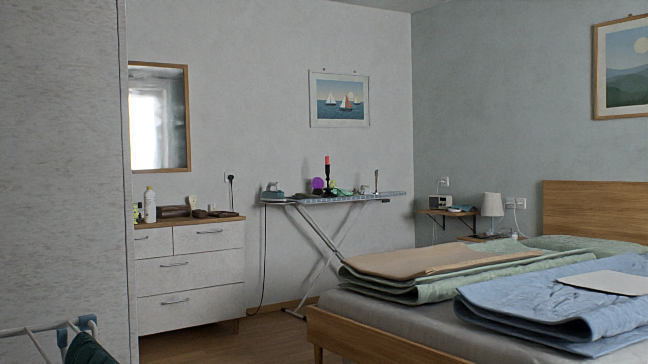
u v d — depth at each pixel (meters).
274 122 4.575
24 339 1.168
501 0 4.498
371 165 5.114
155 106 4.044
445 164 5.053
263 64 4.511
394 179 5.262
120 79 1.262
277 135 4.592
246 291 4.471
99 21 1.234
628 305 2.072
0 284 1.142
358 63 5.013
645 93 3.629
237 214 3.953
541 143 4.262
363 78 5.036
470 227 4.852
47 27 1.179
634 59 3.675
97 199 1.239
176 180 4.149
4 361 1.149
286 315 4.463
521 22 4.358
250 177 4.470
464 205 4.840
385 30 5.169
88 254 1.231
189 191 4.204
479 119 4.725
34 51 1.167
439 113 5.085
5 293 1.147
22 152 1.159
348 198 4.456
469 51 4.780
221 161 4.336
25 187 1.163
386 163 5.207
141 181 4.013
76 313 1.220
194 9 4.196
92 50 1.227
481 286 2.443
